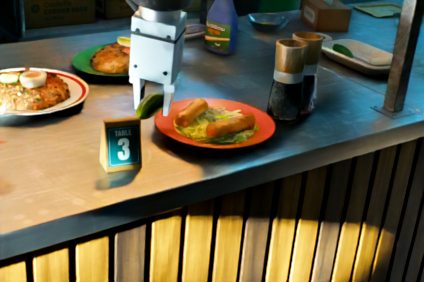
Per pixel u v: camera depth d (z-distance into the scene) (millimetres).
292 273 1276
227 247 1136
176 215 1037
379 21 1967
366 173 1286
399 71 1273
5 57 1450
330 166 1221
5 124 1142
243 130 1137
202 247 1099
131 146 1016
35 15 2986
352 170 1265
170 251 1060
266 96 1348
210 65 1497
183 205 1010
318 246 1293
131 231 996
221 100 1253
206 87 1370
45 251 918
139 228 1003
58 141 1097
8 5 3131
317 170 1195
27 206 910
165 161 1060
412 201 1427
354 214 1318
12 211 896
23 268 909
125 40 1448
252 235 1162
